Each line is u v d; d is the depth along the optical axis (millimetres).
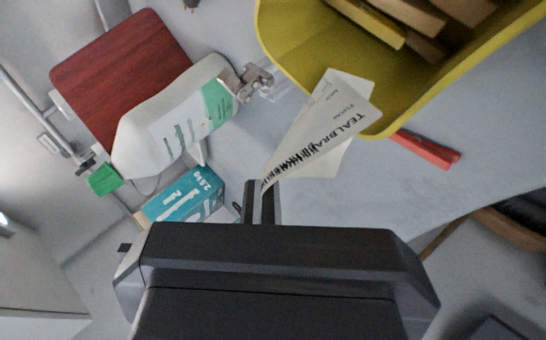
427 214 349
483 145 251
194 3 420
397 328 91
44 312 694
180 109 466
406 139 292
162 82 570
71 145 838
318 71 246
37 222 1001
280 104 443
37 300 700
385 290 102
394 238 116
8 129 688
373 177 385
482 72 223
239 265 113
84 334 1229
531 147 233
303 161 167
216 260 116
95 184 490
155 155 486
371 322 94
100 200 1139
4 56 568
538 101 216
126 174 501
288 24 249
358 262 108
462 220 1166
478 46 143
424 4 199
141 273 123
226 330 97
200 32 487
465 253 1188
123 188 1178
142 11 555
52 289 815
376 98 237
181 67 575
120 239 1335
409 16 203
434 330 1118
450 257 1189
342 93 172
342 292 103
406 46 243
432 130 277
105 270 1300
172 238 127
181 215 893
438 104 257
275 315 99
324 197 513
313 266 109
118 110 557
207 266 116
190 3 419
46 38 594
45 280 817
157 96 472
